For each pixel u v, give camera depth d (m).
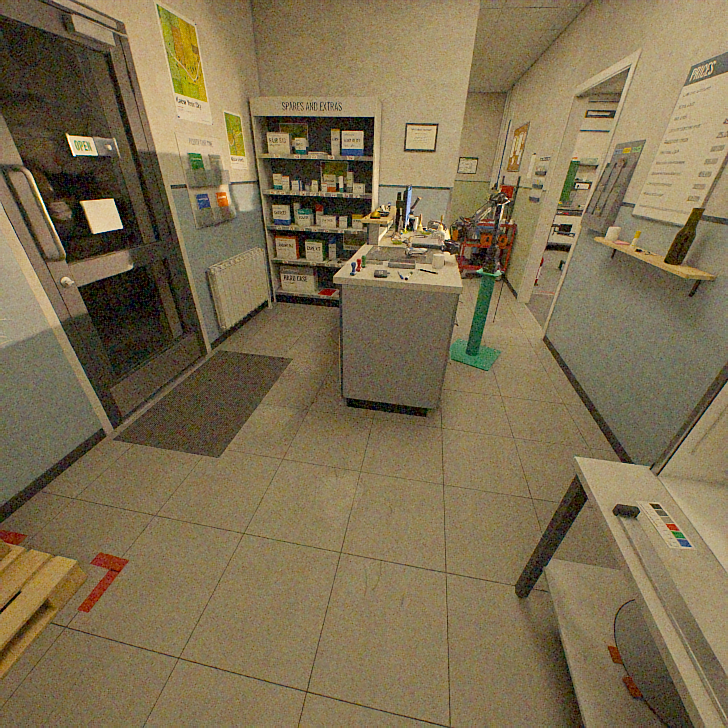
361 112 2.842
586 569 1.128
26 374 1.495
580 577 1.105
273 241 3.704
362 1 2.704
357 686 1.033
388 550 1.414
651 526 0.743
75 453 1.764
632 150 2.121
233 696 1.002
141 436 1.947
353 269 1.793
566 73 3.428
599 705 0.831
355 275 1.799
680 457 0.825
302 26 2.850
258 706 0.985
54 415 1.638
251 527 1.485
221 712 0.971
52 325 1.582
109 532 1.439
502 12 3.295
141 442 1.908
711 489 0.832
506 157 5.896
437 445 1.971
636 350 1.882
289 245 3.624
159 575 1.295
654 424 1.679
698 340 1.472
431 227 3.328
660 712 0.816
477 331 2.797
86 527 1.455
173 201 2.249
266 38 2.934
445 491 1.686
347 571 1.334
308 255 3.650
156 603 1.211
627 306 2.009
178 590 1.252
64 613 1.172
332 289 4.012
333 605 1.227
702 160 1.539
